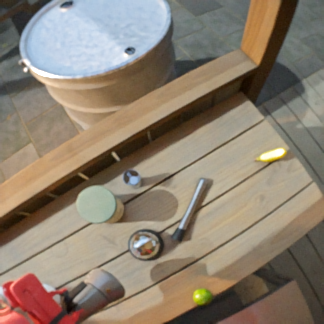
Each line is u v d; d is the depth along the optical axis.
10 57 2.115
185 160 0.902
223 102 0.938
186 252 0.838
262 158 0.864
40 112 1.949
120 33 1.062
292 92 1.840
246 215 0.849
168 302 0.805
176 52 1.976
